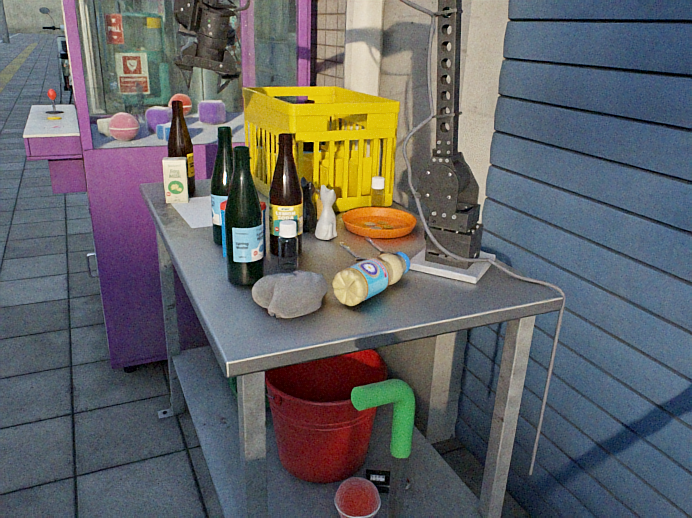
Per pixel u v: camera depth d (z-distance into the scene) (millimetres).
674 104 1008
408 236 1286
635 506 1197
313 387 1464
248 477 911
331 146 1362
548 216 1320
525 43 1314
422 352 1711
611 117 1137
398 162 1700
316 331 871
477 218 1112
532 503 1496
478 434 1694
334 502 1257
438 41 1000
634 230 1115
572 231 1262
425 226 1059
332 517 1218
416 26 1524
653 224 1079
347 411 1213
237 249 987
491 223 1508
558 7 1216
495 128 1449
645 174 1081
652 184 1068
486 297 1004
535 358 1421
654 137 1052
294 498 1263
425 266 1091
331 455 1264
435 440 1777
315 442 1244
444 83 1047
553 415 1387
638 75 1068
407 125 1628
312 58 2190
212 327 872
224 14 1181
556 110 1259
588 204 1211
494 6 1336
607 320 1202
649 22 1043
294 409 1215
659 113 1038
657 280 1084
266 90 1617
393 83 1669
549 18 1246
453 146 1050
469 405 1707
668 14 1000
